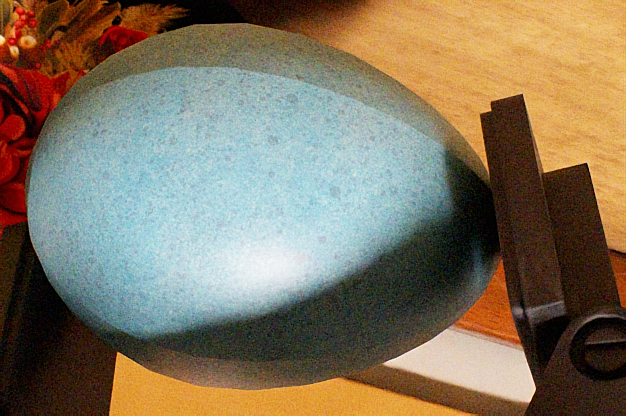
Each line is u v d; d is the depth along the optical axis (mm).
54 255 152
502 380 427
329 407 394
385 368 417
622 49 258
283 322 145
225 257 140
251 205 140
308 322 146
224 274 141
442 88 315
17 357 154
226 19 262
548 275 128
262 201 140
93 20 241
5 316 157
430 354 422
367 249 145
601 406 117
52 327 166
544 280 128
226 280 141
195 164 140
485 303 412
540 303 126
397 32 285
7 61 230
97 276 147
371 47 299
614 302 132
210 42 152
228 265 141
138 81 148
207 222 139
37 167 154
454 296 156
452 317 161
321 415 392
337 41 302
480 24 267
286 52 152
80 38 238
